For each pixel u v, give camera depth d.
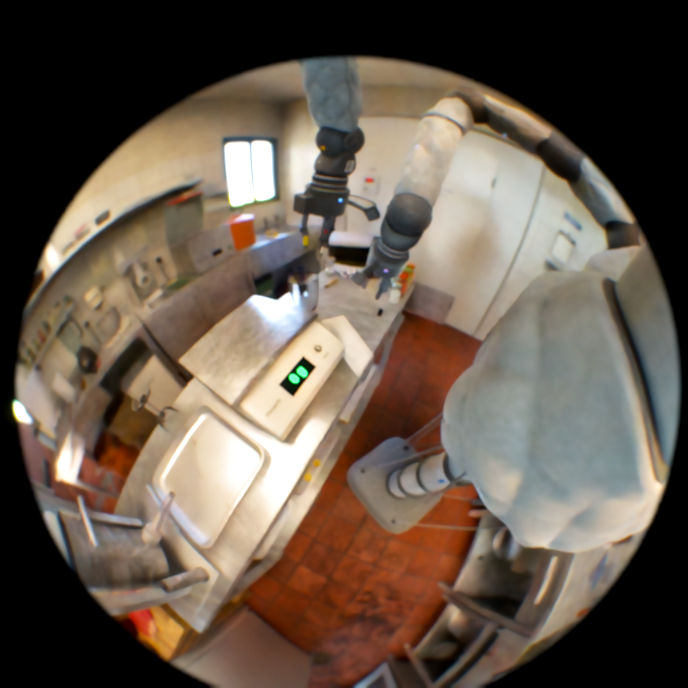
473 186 0.731
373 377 1.321
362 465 1.006
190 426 0.359
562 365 0.067
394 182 1.022
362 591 0.685
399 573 0.756
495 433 0.134
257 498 0.304
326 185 0.187
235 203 1.113
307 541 0.876
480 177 0.621
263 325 0.414
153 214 0.479
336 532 0.921
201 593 0.138
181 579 0.110
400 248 0.278
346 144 0.112
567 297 0.058
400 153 0.734
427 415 1.392
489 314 1.673
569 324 0.058
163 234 0.690
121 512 0.178
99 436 0.582
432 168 0.137
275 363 0.382
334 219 0.290
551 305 0.073
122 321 0.643
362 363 0.499
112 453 0.616
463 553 0.789
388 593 0.669
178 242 0.869
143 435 0.918
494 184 0.599
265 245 1.274
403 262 0.319
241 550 0.236
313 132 0.680
